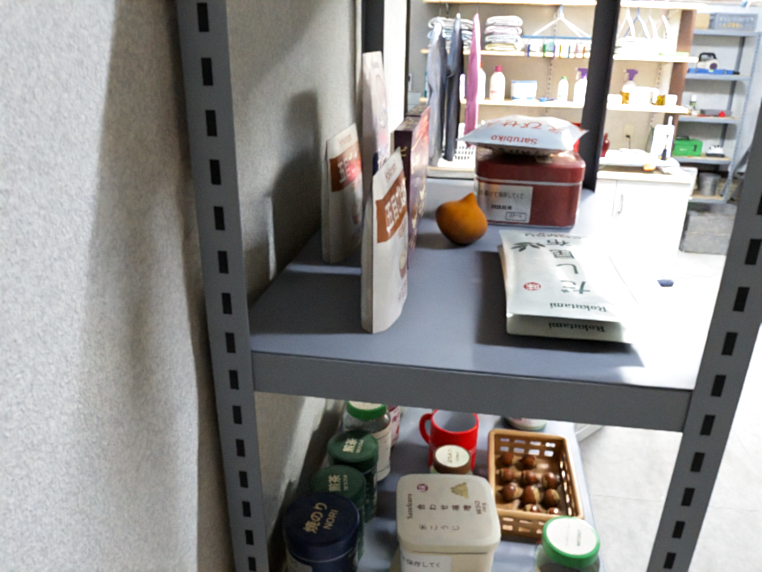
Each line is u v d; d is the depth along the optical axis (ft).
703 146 21.796
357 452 2.879
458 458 2.945
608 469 8.120
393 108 5.445
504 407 1.705
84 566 1.283
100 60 1.217
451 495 2.389
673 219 12.754
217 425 1.970
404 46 5.881
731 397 1.578
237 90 1.930
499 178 2.894
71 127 1.146
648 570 1.834
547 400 1.675
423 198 3.052
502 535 2.942
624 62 13.449
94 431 1.294
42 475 1.132
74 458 1.229
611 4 3.417
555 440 3.424
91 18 1.176
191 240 1.692
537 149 2.848
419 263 2.470
